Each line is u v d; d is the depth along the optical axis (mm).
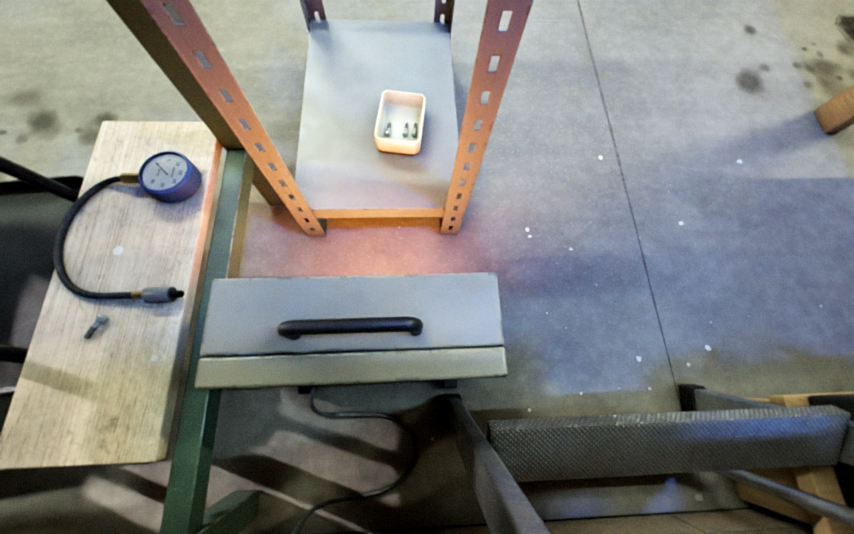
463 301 339
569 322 615
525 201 690
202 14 811
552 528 488
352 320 287
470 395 567
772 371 604
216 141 482
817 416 351
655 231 682
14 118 695
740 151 757
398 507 512
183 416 384
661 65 829
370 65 654
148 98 726
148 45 345
